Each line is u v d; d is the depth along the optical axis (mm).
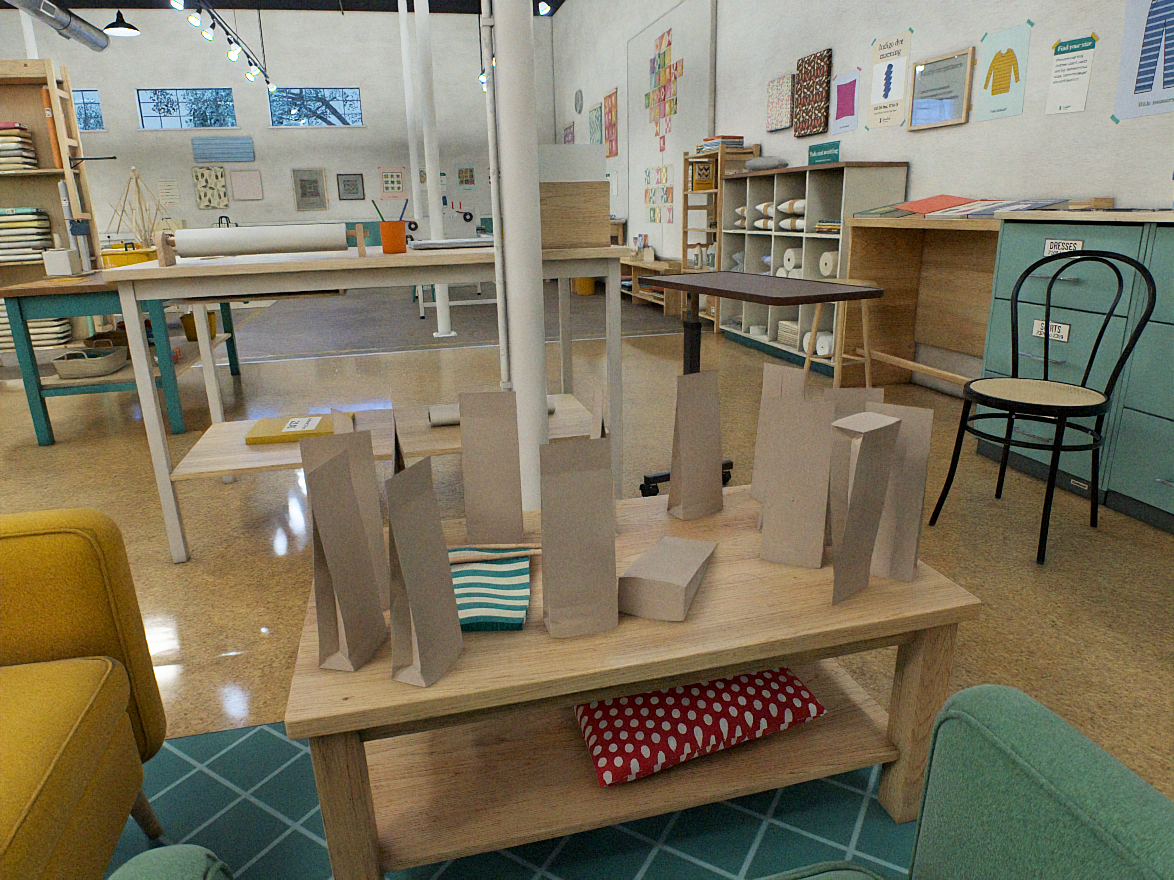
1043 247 2602
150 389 2090
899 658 1179
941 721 636
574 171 2221
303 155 11835
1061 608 1869
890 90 4238
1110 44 2896
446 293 6260
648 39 7814
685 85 6988
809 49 5002
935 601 1097
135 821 1259
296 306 8811
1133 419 2327
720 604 1108
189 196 11595
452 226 7246
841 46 4649
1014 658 1669
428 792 1138
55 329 5356
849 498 1034
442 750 1229
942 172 3906
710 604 1109
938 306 3999
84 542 1032
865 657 1696
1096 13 2938
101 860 946
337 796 938
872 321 4127
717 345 5597
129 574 1103
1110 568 2064
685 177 6475
